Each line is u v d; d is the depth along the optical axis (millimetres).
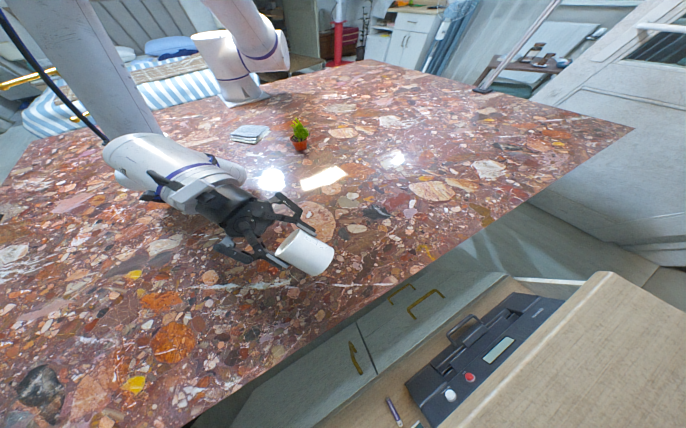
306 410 405
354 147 594
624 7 1387
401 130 639
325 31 3221
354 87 908
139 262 385
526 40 607
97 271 379
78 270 383
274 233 409
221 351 282
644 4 579
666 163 718
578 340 265
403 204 437
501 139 571
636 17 600
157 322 313
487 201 427
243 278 351
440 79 904
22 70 2140
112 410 249
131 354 287
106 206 496
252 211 260
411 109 730
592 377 241
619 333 267
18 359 292
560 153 514
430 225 397
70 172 606
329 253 244
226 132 707
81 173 598
